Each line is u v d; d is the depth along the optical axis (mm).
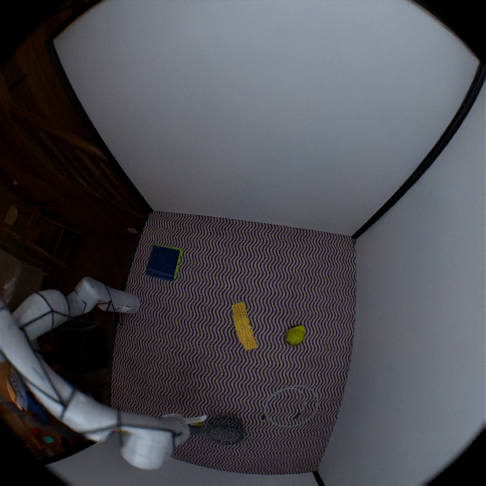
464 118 140
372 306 573
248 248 810
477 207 168
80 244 1694
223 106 359
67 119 680
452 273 241
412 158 347
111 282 1528
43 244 1497
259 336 669
